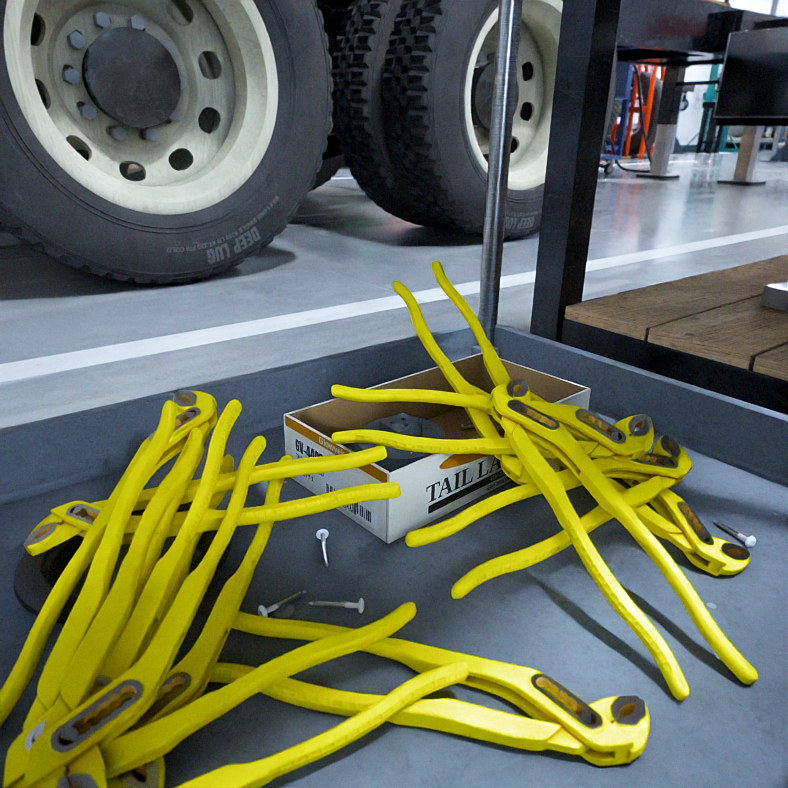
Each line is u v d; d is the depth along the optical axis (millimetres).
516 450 482
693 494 575
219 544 395
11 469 546
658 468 511
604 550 498
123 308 1629
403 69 2203
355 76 2414
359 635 365
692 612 404
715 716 362
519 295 1816
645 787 323
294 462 469
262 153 1871
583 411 515
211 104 1959
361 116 2433
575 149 864
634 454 502
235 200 1854
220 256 1867
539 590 454
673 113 5472
